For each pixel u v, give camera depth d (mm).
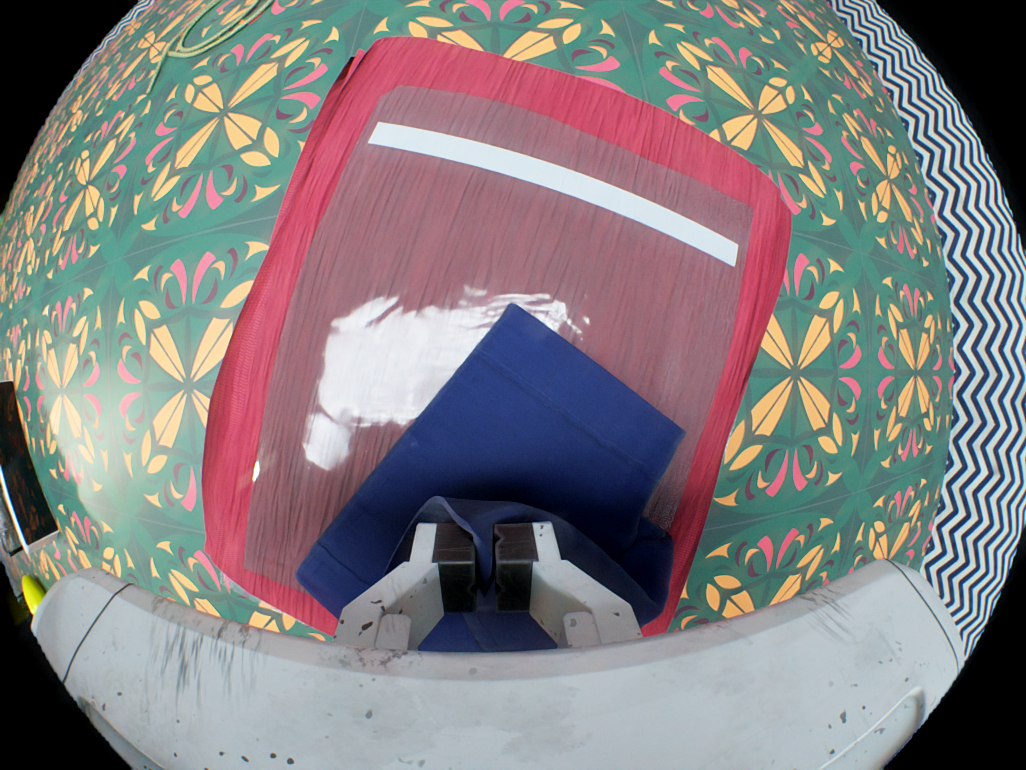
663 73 184
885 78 185
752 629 51
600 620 66
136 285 171
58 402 167
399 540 161
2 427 117
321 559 159
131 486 178
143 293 172
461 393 159
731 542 204
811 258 197
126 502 178
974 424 184
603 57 181
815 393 203
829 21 188
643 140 164
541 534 94
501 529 96
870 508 215
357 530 159
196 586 185
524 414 161
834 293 200
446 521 144
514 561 85
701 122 188
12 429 137
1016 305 92
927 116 146
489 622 126
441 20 173
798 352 200
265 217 176
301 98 172
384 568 161
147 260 170
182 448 180
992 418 152
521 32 177
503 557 86
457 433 159
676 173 165
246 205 174
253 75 166
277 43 165
